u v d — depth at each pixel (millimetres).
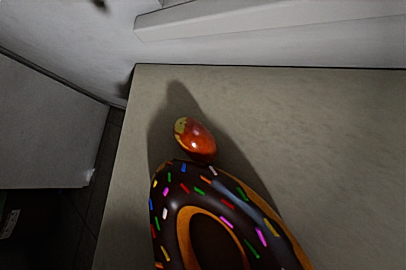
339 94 108
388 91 97
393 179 81
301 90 121
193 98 170
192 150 121
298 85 123
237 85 150
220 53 155
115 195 164
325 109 108
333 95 109
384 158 86
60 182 828
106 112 1208
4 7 270
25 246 894
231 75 158
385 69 102
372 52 97
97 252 146
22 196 917
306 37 105
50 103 861
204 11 99
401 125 88
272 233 79
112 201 163
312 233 87
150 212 115
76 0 169
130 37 195
